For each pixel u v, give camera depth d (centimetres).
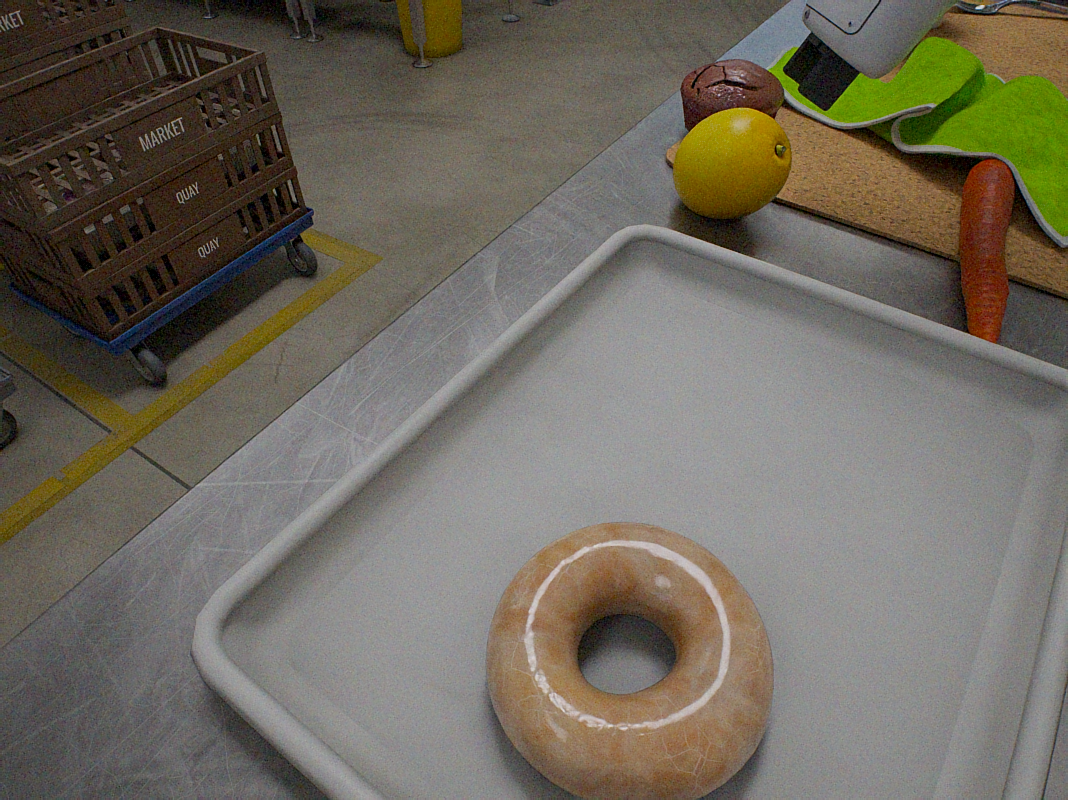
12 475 146.1
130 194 141.1
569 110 262.0
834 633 23.9
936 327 31.6
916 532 26.6
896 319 32.3
